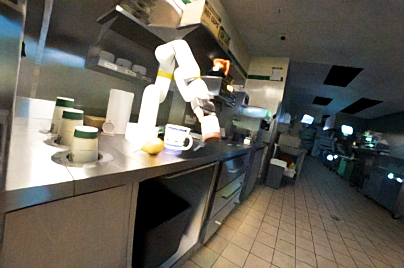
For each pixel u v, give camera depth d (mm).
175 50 665
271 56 2974
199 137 1185
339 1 1278
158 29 1176
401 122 3413
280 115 3308
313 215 2051
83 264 339
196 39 1472
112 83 985
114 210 407
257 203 2186
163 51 651
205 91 677
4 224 211
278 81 2915
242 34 2461
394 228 1947
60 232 284
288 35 2143
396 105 3237
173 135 599
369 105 3851
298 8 1558
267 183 2990
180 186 1108
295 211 2110
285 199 2502
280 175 2862
